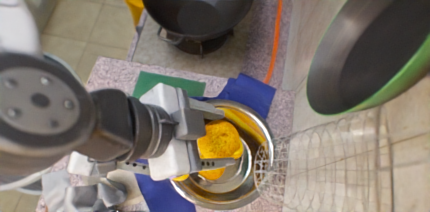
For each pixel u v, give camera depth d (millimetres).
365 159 275
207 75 618
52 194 516
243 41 712
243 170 544
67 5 1757
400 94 224
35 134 127
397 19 257
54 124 134
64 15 1731
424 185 197
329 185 344
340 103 306
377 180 143
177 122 229
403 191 215
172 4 678
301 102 546
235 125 544
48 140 131
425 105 212
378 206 145
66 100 145
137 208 522
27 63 134
